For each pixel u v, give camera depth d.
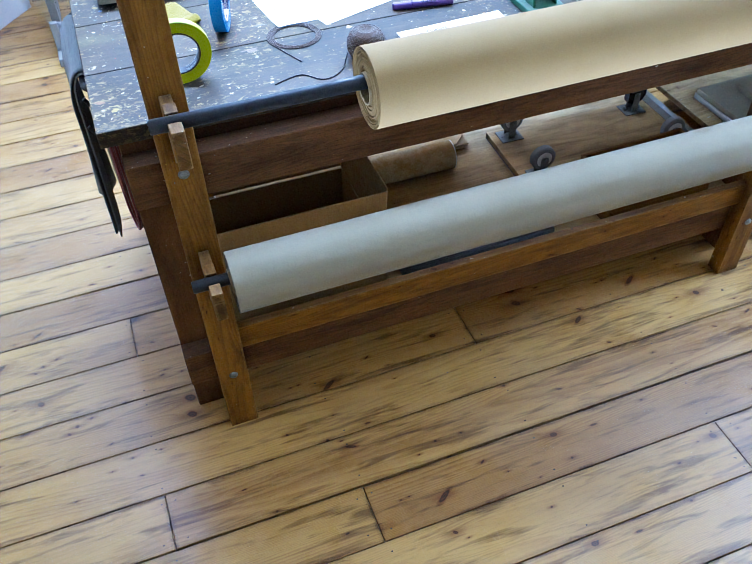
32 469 1.893
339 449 1.916
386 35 1.596
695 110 2.656
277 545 1.742
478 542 1.737
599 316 2.210
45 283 2.350
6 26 3.536
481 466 1.875
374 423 1.968
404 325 2.200
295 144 1.507
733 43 1.445
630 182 1.623
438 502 1.809
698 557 1.702
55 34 3.246
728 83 2.693
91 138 1.817
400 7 1.667
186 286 1.721
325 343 1.951
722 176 1.716
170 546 1.745
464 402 2.008
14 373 2.105
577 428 1.946
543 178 1.590
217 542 1.750
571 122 2.473
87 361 2.130
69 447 1.935
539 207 1.572
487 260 1.923
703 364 2.080
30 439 1.954
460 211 1.532
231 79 1.486
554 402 2.003
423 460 1.889
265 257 1.443
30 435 1.963
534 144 2.392
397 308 1.960
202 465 1.891
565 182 1.589
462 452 1.916
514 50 1.282
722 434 1.924
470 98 1.300
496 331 2.178
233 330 1.732
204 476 1.870
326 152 1.547
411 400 2.016
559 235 1.967
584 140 2.402
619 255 2.151
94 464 1.899
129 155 1.442
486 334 2.171
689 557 1.703
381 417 1.980
